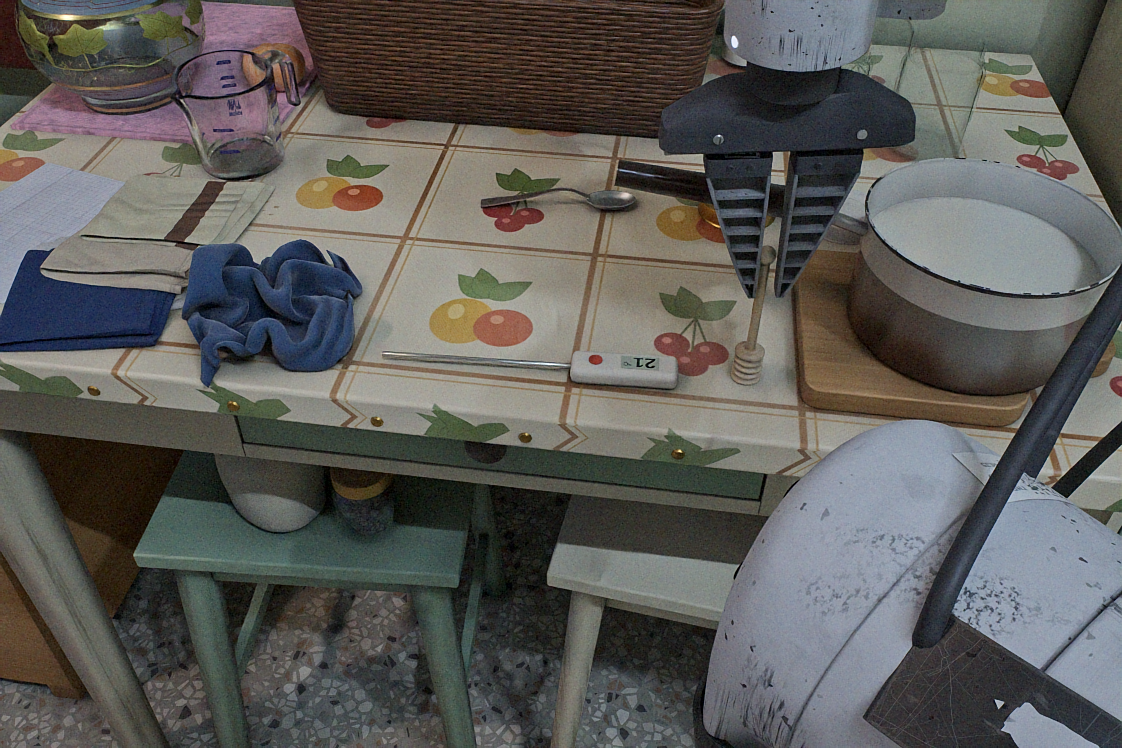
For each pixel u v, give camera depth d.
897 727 0.193
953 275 0.658
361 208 0.858
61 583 0.989
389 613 1.431
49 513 0.956
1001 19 1.102
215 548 0.967
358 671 1.360
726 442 0.654
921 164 0.711
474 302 0.759
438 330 0.733
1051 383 0.215
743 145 0.544
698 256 0.807
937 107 1.009
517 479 0.787
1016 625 0.191
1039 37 1.109
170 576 1.478
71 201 0.862
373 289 0.770
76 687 1.308
